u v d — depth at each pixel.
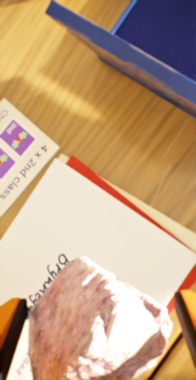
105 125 0.245
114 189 0.234
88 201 0.235
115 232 0.229
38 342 0.091
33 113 0.256
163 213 0.231
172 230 0.227
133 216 0.228
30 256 0.239
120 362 0.079
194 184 0.229
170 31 0.231
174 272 0.220
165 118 0.237
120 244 0.228
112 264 0.228
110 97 0.246
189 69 0.226
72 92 0.252
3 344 0.085
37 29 0.262
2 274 0.241
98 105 0.247
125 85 0.245
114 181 0.239
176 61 0.228
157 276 0.221
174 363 0.220
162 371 0.222
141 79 0.206
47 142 0.250
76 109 0.250
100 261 0.229
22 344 0.234
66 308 0.087
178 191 0.230
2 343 0.085
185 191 0.230
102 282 0.086
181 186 0.230
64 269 0.105
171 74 0.153
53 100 0.254
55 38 0.259
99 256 0.230
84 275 0.091
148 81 0.188
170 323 0.104
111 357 0.074
